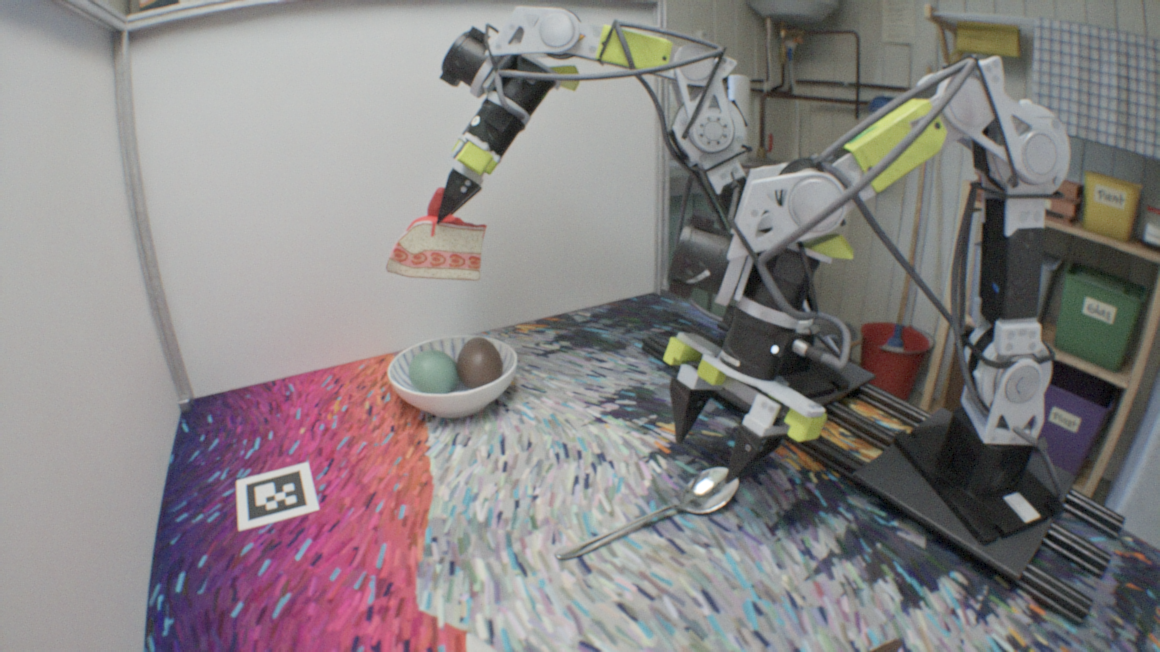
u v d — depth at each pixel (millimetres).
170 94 555
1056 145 296
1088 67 933
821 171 372
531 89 573
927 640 316
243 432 618
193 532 441
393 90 712
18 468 213
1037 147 303
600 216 947
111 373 424
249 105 618
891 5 1656
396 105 722
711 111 555
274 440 606
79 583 243
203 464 548
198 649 315
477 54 559
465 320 884
